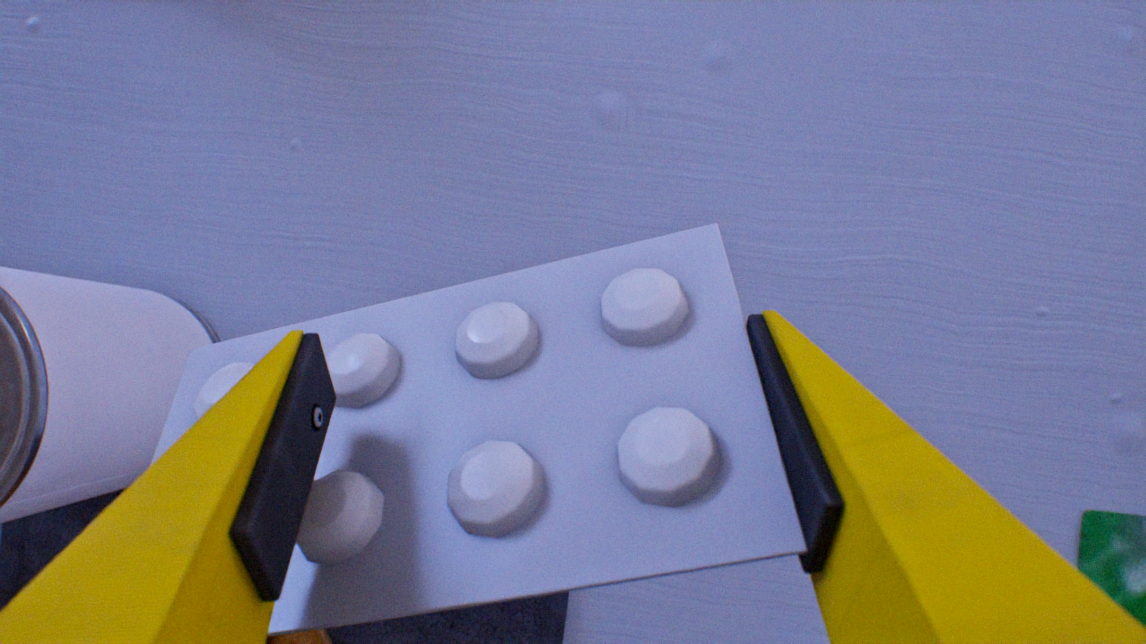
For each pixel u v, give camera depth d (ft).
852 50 0.997
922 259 0.983
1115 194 0.982
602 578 0.268
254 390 0.277
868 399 0.264
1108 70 0.989
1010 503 0.967
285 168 1.006
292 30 1.015
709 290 0.338
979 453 0.970
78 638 0.186
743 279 0.987
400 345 0.371
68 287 0.758
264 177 1.006
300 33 1.014
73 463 0.703
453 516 0.300
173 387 0.849
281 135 1.008
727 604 0.968
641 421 0.290
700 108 0.998
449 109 1.005
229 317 0.999
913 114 0.992
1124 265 0.977
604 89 1.002
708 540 0.266
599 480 0.293
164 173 1.009
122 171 1.011
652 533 0.273
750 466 0.279
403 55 1.010
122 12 1.021
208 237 1.004
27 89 1.019
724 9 1.004
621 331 0.327
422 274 0.996
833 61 0.997
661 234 0.992
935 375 0.976
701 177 0.994
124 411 0.758
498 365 0.336
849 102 0.994
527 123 1.002
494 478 0.290
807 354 0.290
